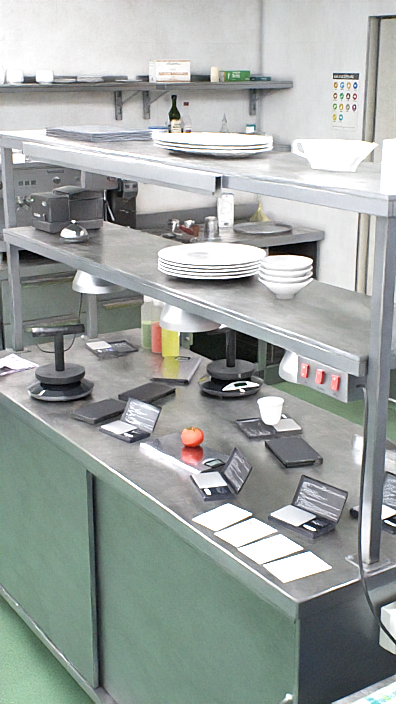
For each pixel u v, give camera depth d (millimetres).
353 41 5163
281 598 1800
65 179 4777
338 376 1833
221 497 2162
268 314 2070
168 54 5494
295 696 1834
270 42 5741
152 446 2432
